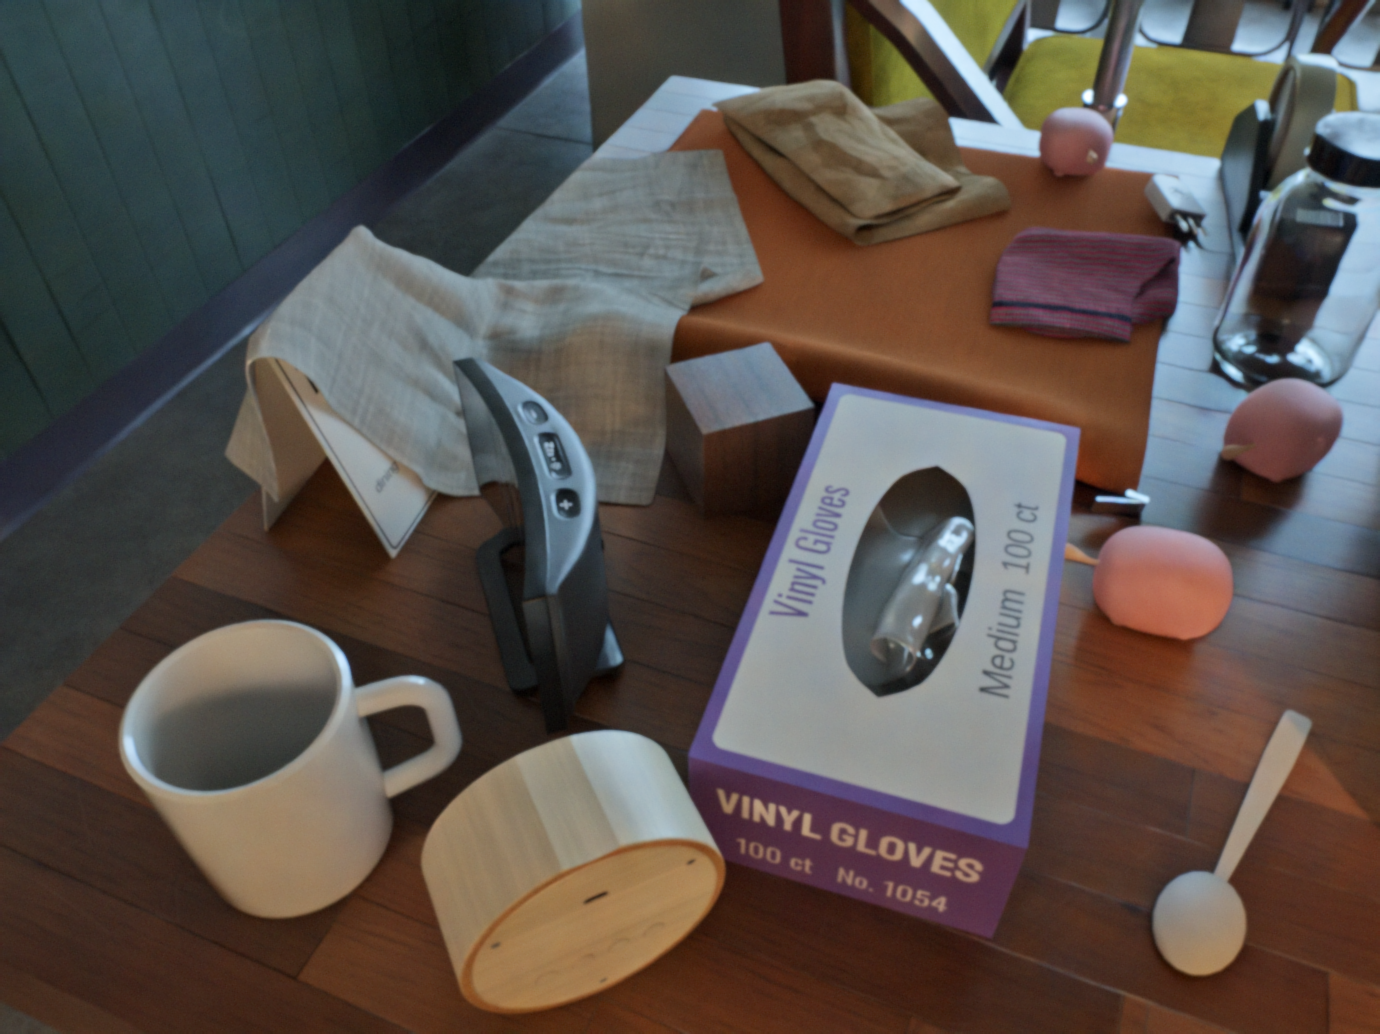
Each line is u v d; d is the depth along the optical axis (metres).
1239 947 0.426
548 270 0.782
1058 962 0.426
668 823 0.372
